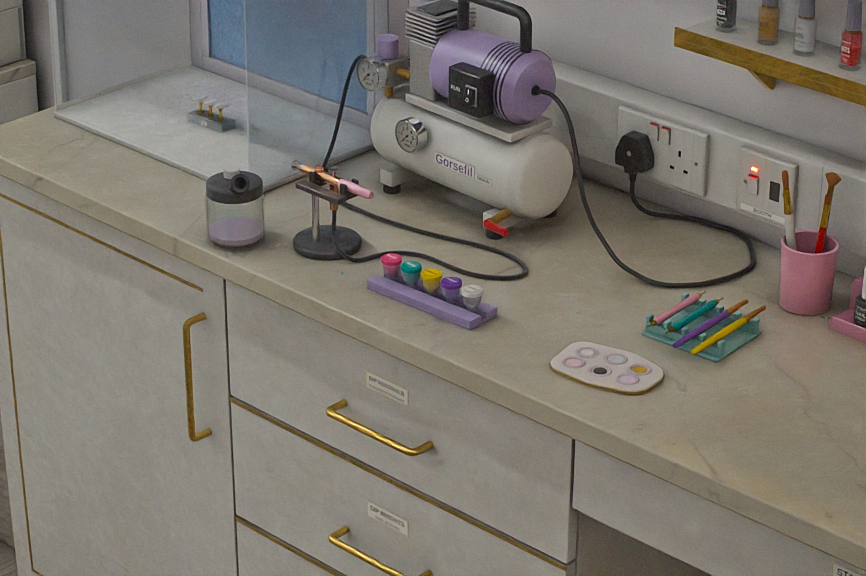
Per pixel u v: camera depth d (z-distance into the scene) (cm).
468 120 286.7
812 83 259.7
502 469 261.0
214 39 337.9
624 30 292.1
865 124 269.4
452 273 278.1
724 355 258.0
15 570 375.6
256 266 279.6
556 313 268.3
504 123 285.0
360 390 275.0
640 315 268.0
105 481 324.8
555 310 269.0
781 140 277.1
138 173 306.2
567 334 263.3
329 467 284.7
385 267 272.6
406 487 274.8
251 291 280.7
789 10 271.8
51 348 323.2
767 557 235.3
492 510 264.8
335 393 278.7
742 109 282.4
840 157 272.3
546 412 248.5
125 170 307.1
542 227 290.8
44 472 336.7
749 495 230.7
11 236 321.0
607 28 294.1
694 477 235.5
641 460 240.3
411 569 279.7
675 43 272.5
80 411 323.2
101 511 328.5
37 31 391.9
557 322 266.2
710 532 240.2
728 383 252.6
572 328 264.8
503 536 264.8
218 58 338.9
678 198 295.2
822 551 226.7
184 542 315.0
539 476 256.8
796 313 268.3
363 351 272.0
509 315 267.7
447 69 285.2
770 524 229.9
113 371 313.3
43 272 317.9
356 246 283.0
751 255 282.3
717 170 282.2
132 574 328.2
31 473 339.6
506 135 282.2
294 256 282.3
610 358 256.4
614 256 276.6
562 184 286.3
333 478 284.9
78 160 310.3
